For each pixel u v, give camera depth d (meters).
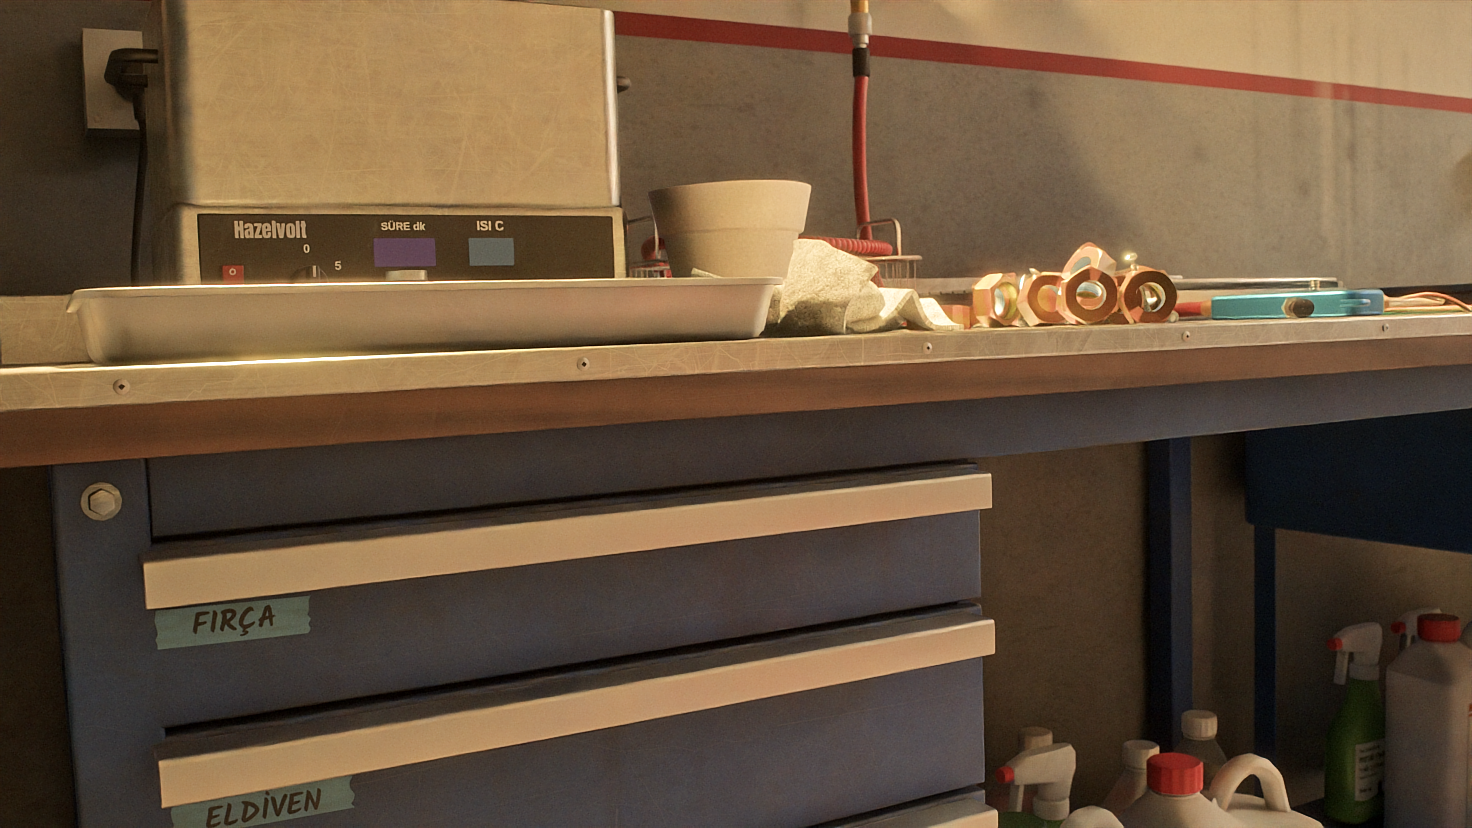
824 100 1.483
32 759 1.120
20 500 1.109
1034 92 1.630
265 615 0.613
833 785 0.772
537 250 0.968
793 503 0.721
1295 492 1.677
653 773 0.715
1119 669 1.740
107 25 1.126
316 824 0.628
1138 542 1.748
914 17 1.538
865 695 0.781
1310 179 1.888
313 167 0.890
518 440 0.676
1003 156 1.610
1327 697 1.955
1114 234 1.704
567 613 0.687
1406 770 1.651
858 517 0.742
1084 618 1.706
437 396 0.620
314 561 0.598
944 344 0.761
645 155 1.379
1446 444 1.488
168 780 0.571
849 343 0.729
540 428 0.646
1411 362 0.977
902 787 0.797
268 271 0.877
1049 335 0.799
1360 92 1.937
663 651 0.943
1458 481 1.477
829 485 0.750
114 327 0.581
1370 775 1.735
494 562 0.640
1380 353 0.959
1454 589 2.102
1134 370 0.837
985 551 1.621
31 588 1.116
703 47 1.407
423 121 0.925
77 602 0.574
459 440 0.660
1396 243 1.992
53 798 1.130
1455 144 2.057
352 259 0.904
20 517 1.110
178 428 0.565
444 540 0.627
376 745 0.615
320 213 0.893
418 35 0.921
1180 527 1.707
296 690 0.621
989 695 1.634
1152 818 1.207
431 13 0.924
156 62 0.883
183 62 0.849
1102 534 1.715
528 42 0.960
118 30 1.090
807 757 0.763
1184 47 1.754
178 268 0.854
